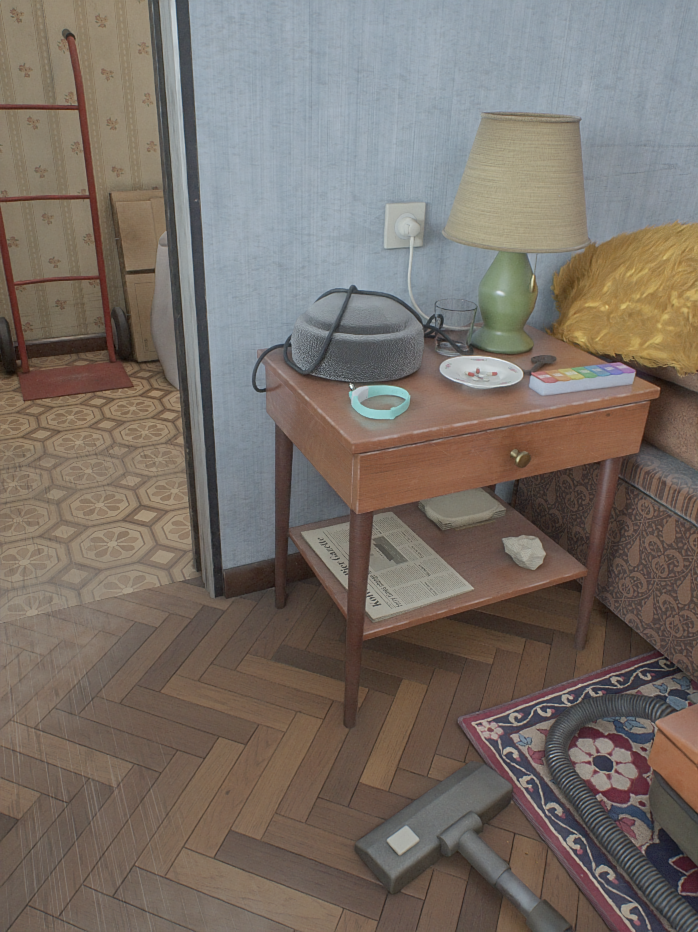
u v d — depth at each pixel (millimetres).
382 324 1231
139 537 1879
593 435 1273
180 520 1954
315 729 1357
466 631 1605
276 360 1346
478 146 1272
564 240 1265
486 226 1266
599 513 1409
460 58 1377
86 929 1035
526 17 1396
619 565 1554
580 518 1640
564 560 1497
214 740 1328
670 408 1409
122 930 1035
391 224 1453
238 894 1085
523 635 1600
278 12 1216
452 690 1453
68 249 2846
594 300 1504
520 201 1237
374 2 1271
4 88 2543
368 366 1233
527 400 1220
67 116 2656
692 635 1407
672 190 1722
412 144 1410
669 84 1593
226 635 1571
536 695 1439
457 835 1120
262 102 1266
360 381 1250
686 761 1073
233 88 1237
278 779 1260
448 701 1427
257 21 1209
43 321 2921
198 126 1240
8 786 1232
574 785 1217
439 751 1322
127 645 1535
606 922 1061
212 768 1276
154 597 1673
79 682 1441
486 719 1381
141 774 1261
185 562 1792
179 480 2138
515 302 1370
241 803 1218
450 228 1335
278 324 1455
